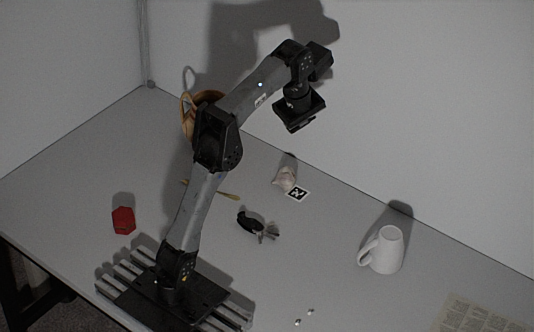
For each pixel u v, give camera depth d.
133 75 2.373
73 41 2.093
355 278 1.883
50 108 2.134
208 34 2.152
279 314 1.794
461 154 1.834
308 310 1.806
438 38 1.704
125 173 2.126
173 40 2.256
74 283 1.834
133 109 2.334
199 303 1.738
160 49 2.314
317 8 1.869
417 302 1.834
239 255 1.924
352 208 2.060
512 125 1.702
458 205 1.923
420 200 1.994
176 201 2.054
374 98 1.910
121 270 1.819
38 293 2.652
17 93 2.004
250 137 2.258
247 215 2.027
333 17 1.854
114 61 2.271
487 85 1.688
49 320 2.647
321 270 1.898
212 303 1.739
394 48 1.793
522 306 1.831
